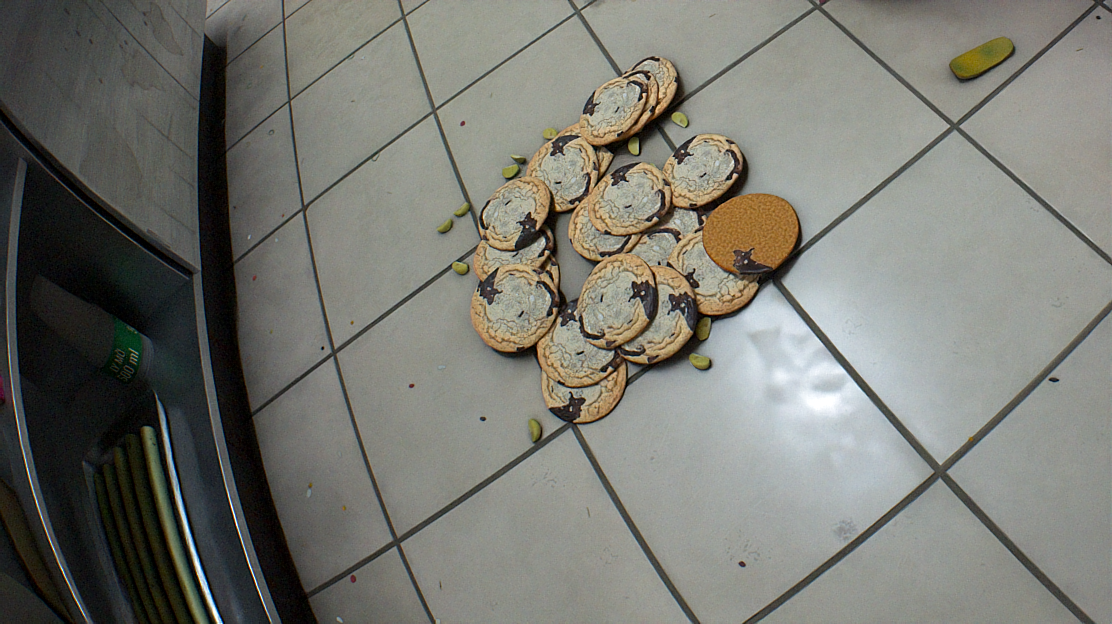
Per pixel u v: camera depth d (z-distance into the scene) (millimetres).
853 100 945
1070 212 798
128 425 535
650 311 735
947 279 767
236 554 459
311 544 577
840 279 783
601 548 599
